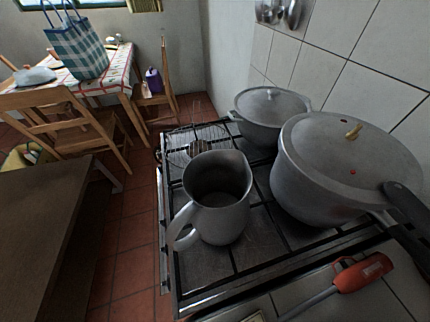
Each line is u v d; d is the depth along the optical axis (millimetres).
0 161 1629
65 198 870
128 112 1384
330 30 457
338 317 242
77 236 997
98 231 1016
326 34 470
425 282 269
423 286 266
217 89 1881
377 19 353
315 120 328
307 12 514
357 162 248
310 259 338
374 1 351
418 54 307
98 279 980
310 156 270
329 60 479
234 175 301
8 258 684
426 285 266
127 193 1372
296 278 288
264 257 347
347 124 311
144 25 1821
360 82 413
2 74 1766
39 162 1296
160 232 510
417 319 240
